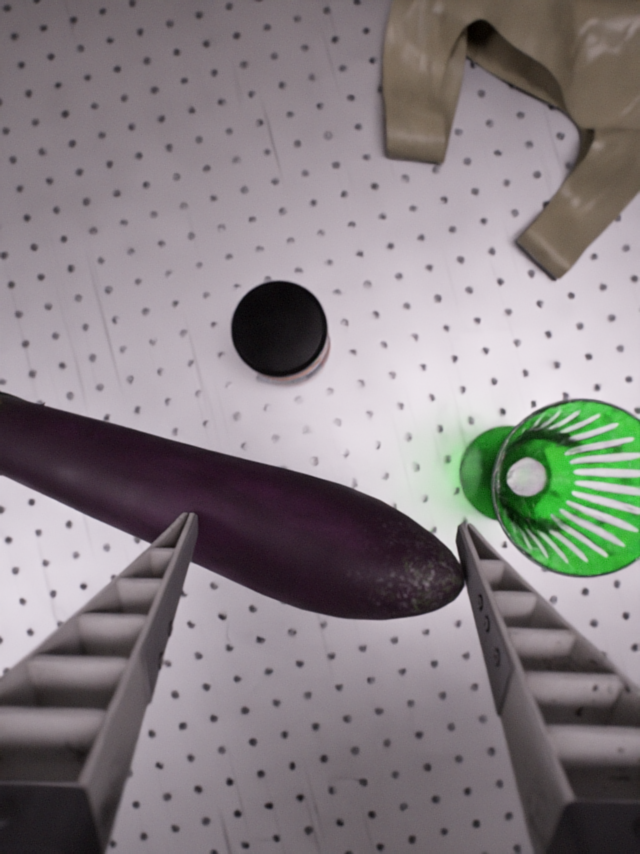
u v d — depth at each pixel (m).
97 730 0.134
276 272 0.482
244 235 0.484
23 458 0.232
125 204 0.488
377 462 0.474
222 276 0.483
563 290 0.473
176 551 0.191
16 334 0.487
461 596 0.468
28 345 0.497
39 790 0.116
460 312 0.475
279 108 0.486
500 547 0.468
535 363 0.472
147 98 0.490
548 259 0.457
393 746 0.466
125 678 0.142
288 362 0.399
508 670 0.153
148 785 0.471
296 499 0.212
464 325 0.475
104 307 0.486
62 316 0.487
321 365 0.444
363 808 0.465
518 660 0.153
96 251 0.487
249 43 0.489
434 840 0.462
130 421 0.482
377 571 0.193
